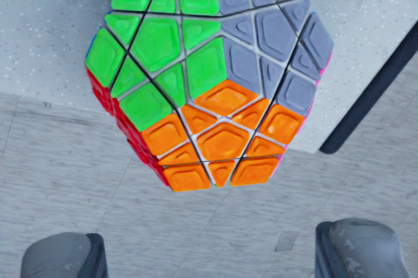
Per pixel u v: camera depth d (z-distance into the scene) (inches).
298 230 76.66
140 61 7.39
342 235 4.08
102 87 7.71
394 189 73.17
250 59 7.09
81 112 57.45
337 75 10.94
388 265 3.85
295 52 7.64
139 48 7.38
